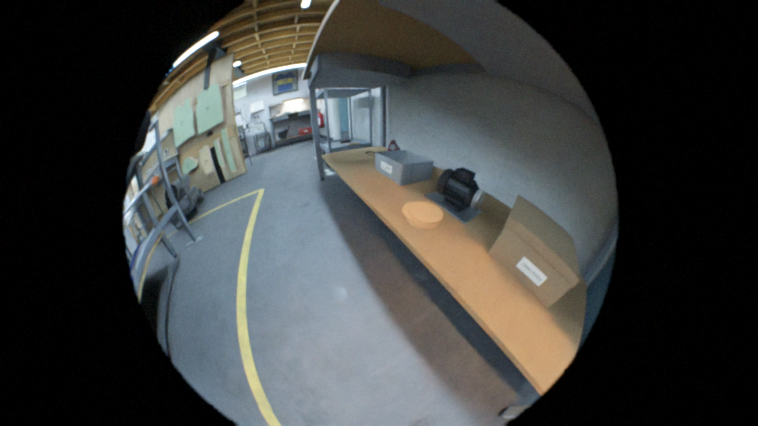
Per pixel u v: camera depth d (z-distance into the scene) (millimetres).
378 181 607
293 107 3146
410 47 319
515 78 157
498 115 394
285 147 3094
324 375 212
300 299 397
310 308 377
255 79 1972
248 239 601
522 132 325
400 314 367
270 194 995
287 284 436
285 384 159
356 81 661
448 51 277
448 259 289
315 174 1259
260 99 2465
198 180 1146
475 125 530
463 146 649
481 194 343
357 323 348
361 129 1602
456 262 280
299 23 624
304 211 793
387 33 230
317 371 219
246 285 400
